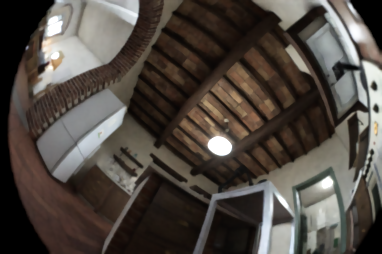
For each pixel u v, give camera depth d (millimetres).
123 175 2691
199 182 4172
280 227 1787
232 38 1797
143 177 1024
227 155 3097
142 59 2325
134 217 580
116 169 2640
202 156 3840
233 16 1512
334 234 1253
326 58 549
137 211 621
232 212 918
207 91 2285
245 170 1133
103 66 1725
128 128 3518
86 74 1380
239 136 2998
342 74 542
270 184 598
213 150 2270
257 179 3606
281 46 1560
